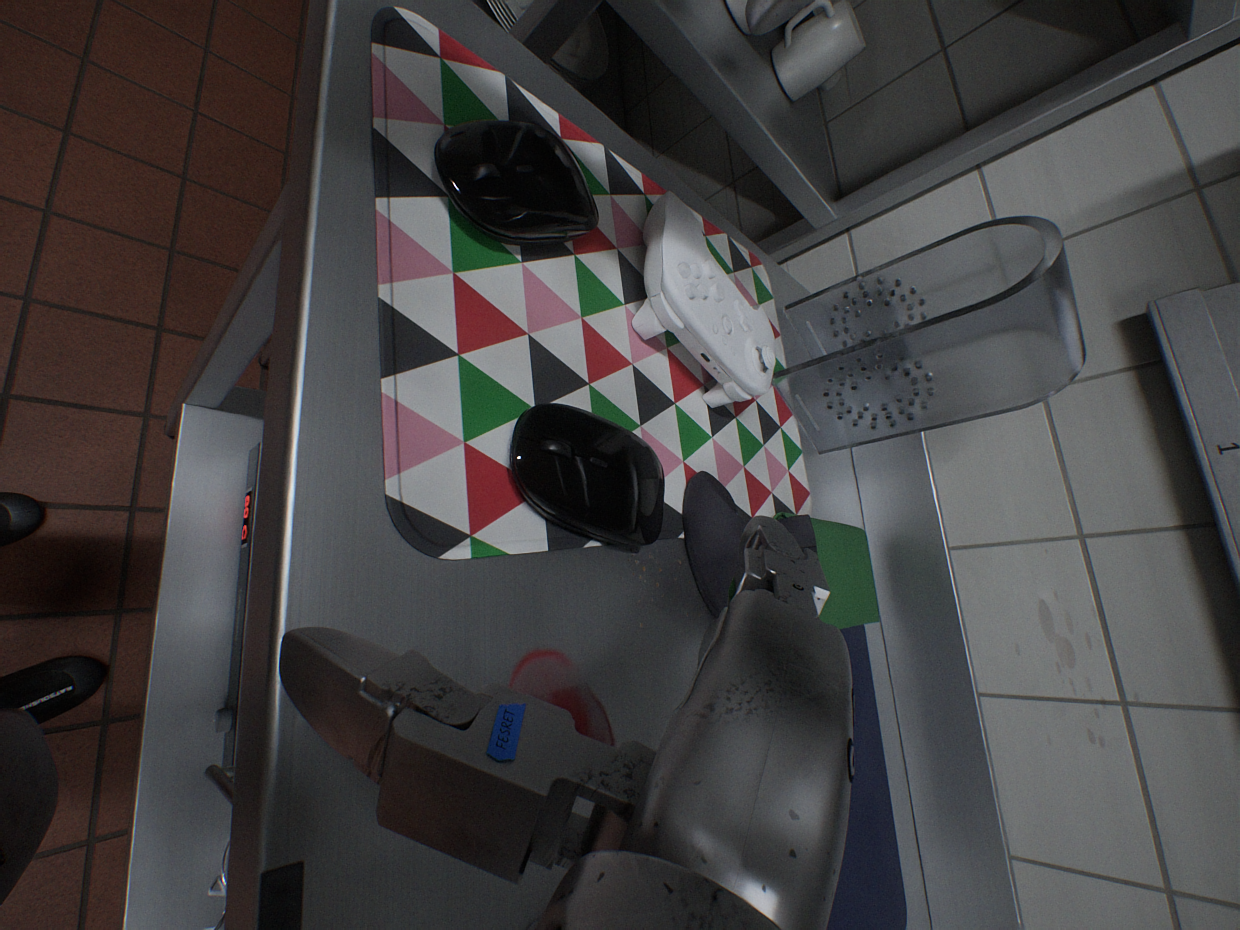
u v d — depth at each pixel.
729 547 0.313
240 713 0.177
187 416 0.677
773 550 0.187
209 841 0.605
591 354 0.300
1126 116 0.492
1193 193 0.454
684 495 0.337
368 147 0.222
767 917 0.079
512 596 0.229
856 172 0.676
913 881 0.495
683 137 0.900
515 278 0.268
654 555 0.307
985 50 0.585
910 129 0.634
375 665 0.120
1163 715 0.430
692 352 0.347
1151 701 0.435
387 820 0.109
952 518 0.556
